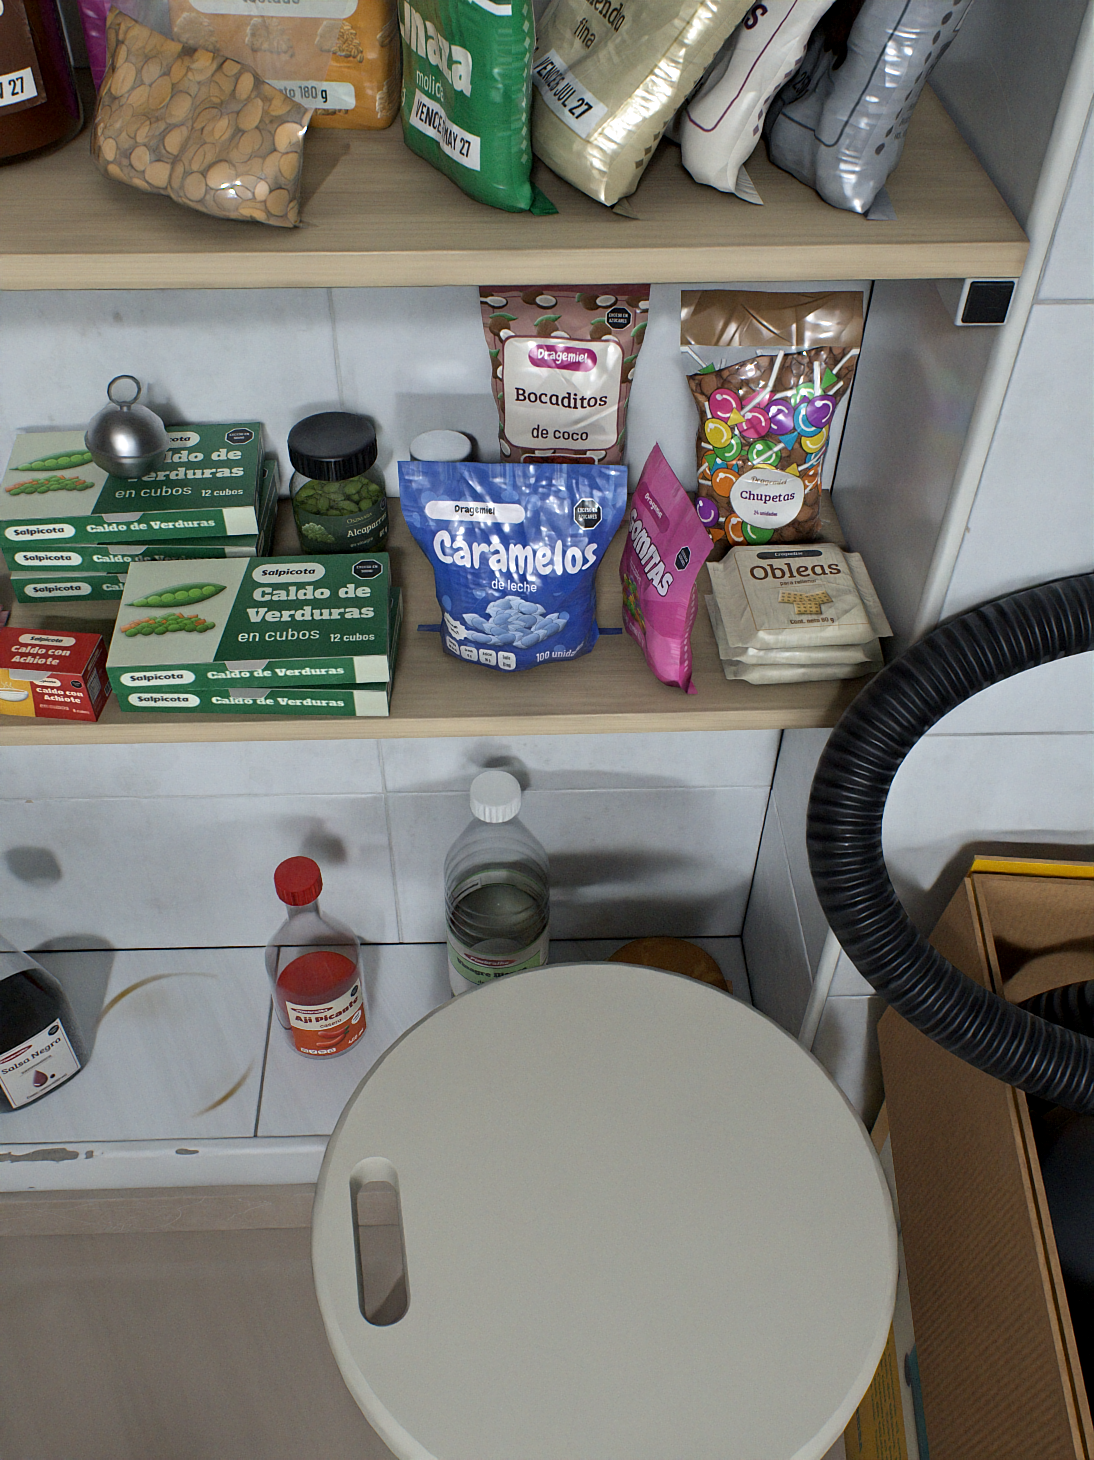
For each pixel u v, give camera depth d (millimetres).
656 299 732
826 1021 914
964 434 590
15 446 748
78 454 743
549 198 536
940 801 751
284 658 656
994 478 594
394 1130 695
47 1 536
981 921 722
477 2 474
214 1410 996
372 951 1147
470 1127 696
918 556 658
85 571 731
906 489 676
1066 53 481
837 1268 647
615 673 707
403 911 1121
